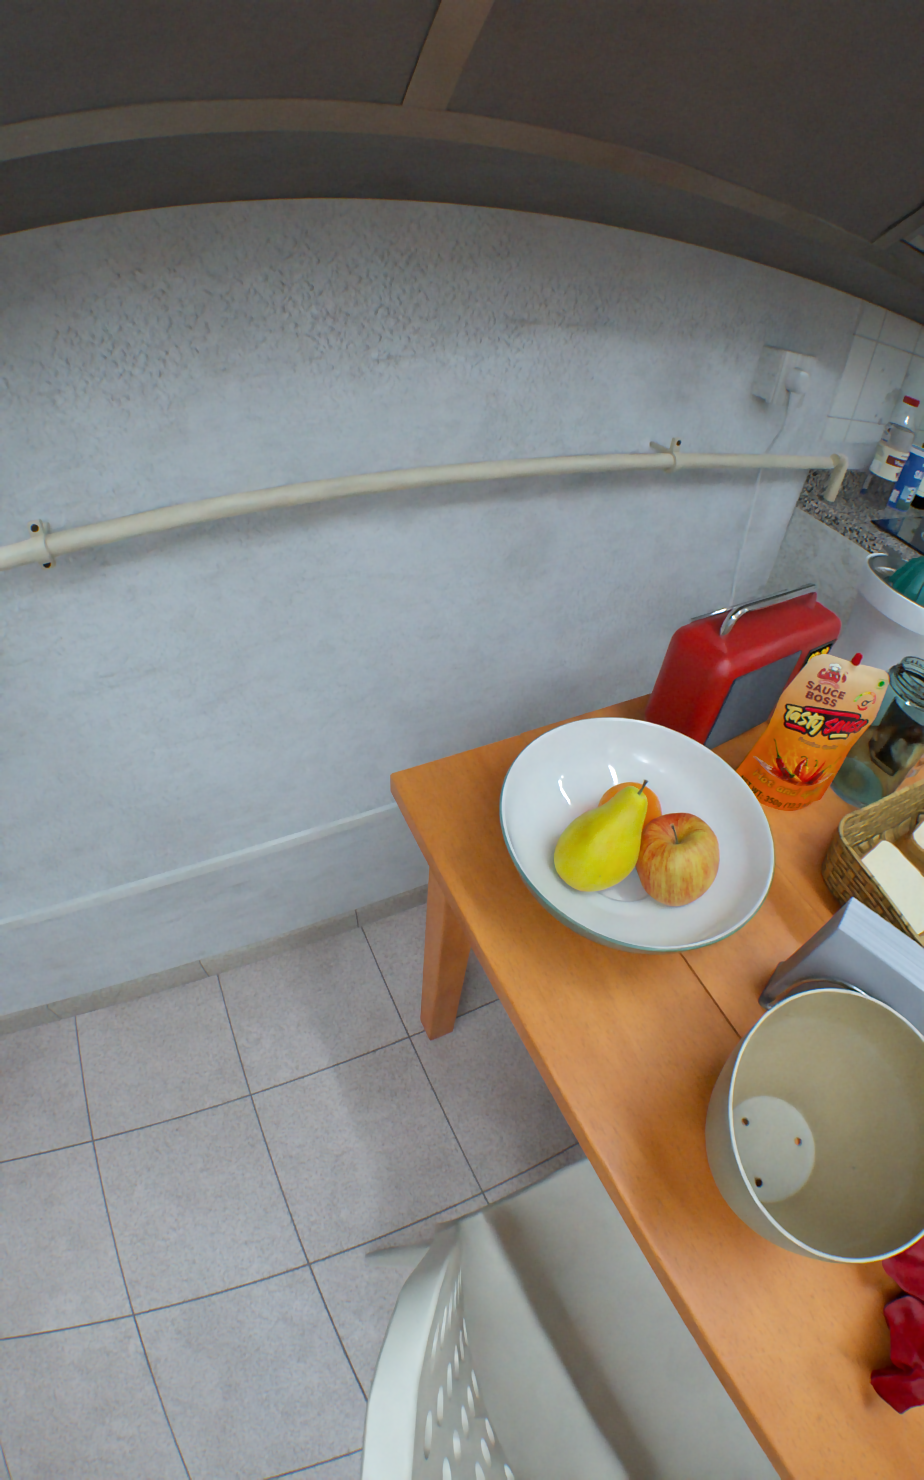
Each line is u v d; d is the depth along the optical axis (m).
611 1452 0.354
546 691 1.016
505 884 0.539
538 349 0.595
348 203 0.419
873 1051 0.349
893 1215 0.263
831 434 0.871
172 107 0.198
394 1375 0.198
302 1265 0.788
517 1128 0.988
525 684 0.980
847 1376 0.235
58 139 0.189
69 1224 0.769
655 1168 0.363
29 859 0.758
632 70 0.227
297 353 0.501
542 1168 0.934
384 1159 0.936
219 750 0.792
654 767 0.588
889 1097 0.332
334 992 1.167
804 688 0.530
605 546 0.846
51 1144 0.867
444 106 0.244
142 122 0.200
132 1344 0.641
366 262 0.464
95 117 0.186
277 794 0.900
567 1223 0.541
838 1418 0.213
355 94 0.225
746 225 0.418
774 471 0.885
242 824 0.911
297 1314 0.725
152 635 0.635
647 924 0.483
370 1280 0.779
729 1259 0.311
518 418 0.648
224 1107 0.976
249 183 0.336
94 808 0.756
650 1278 0.496
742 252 0.552
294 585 0.677
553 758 0.575
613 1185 0.358
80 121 0.184
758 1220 0.255
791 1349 0.257
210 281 0.422
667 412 0.722
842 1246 0.258
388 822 1.074
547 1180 0.574
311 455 0.580
